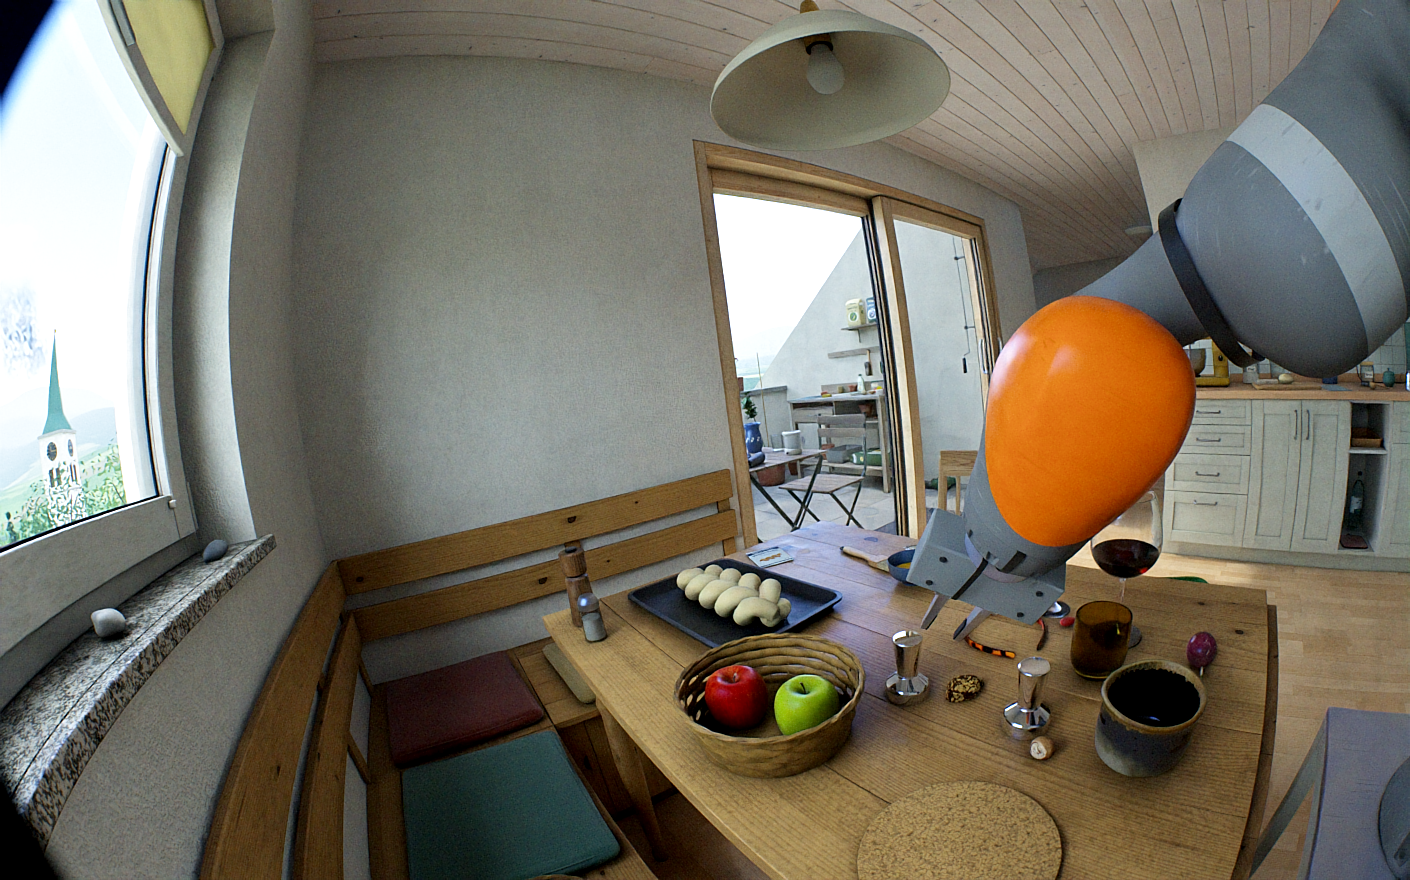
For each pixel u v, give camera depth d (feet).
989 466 0.954
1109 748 1.044
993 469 0.936
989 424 0.940
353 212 3.474
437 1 2.870
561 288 4.791
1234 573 5.213
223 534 1.794
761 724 1.766
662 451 5.522
